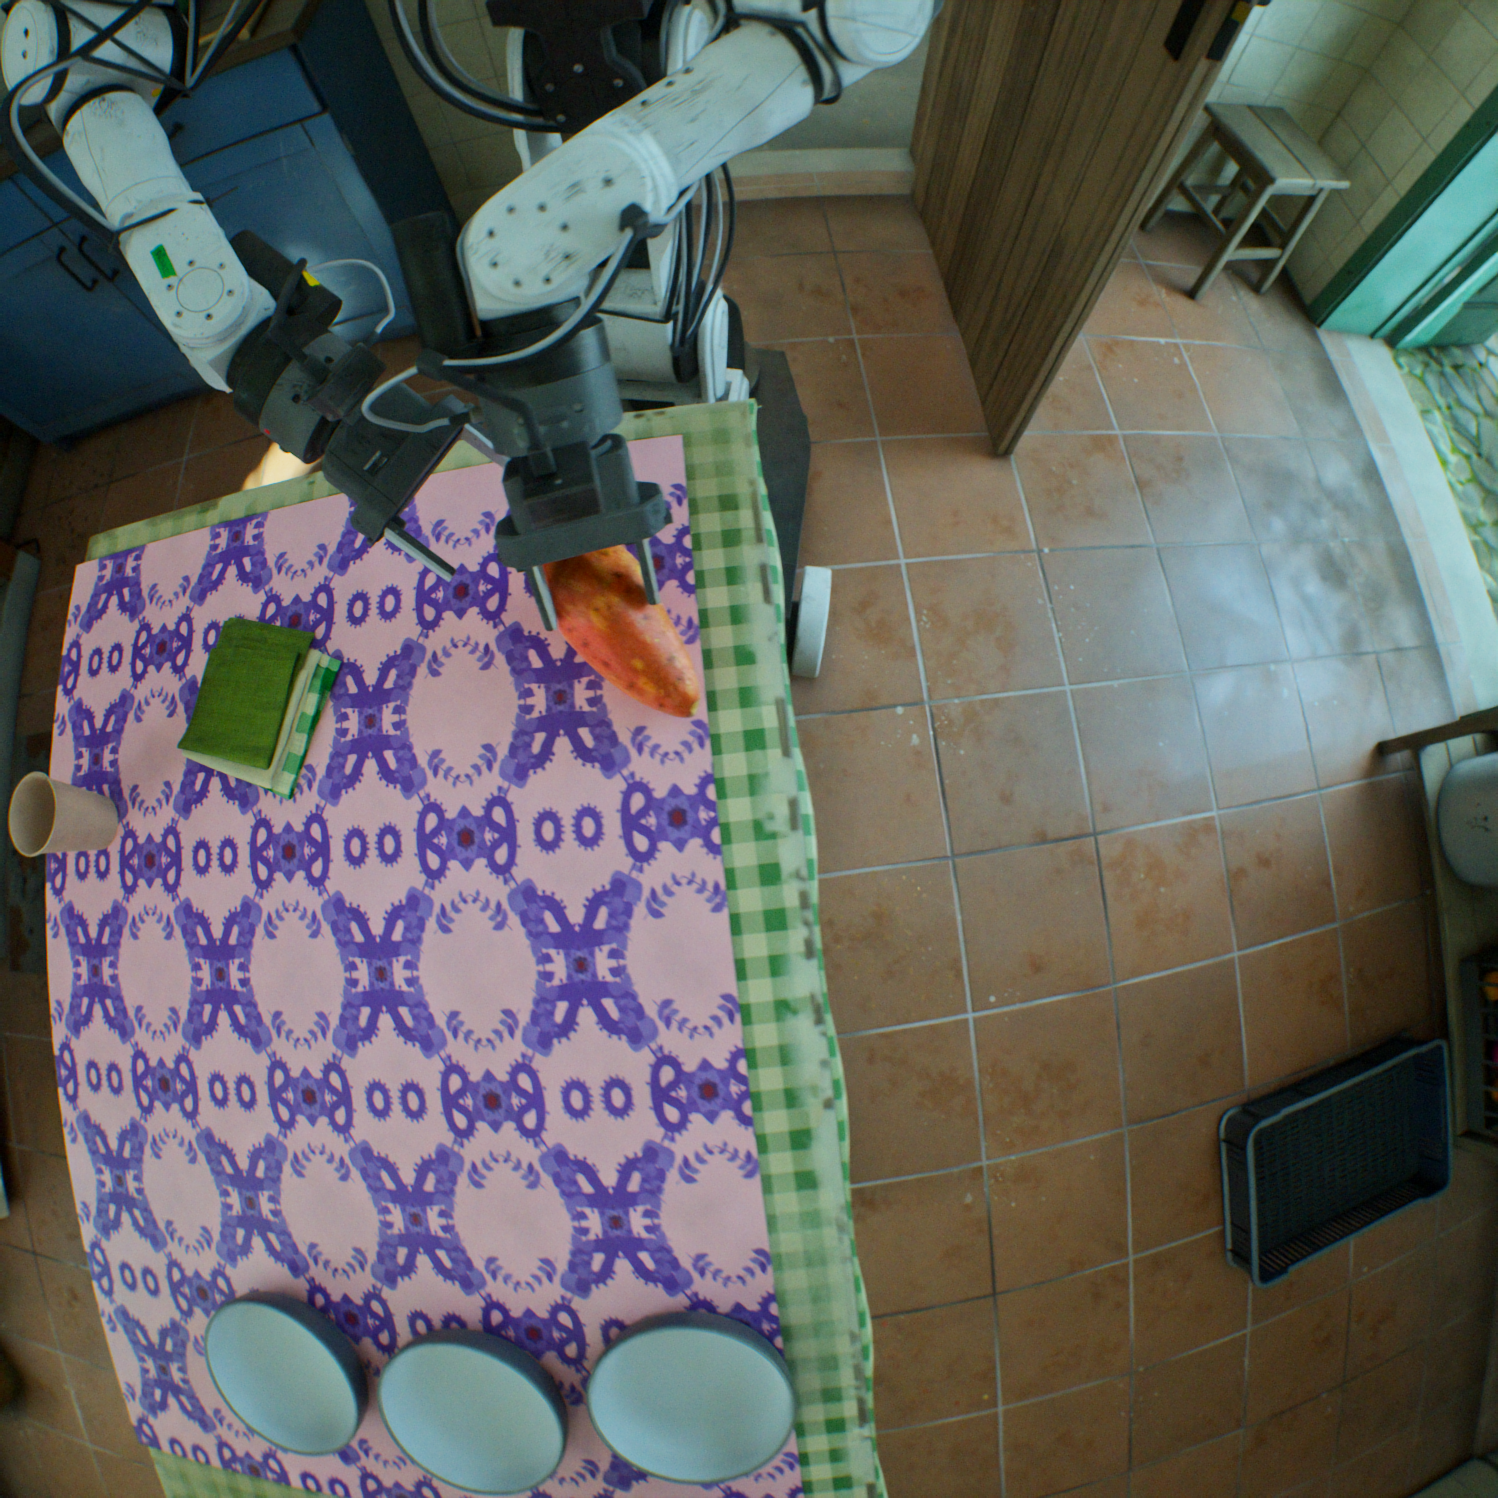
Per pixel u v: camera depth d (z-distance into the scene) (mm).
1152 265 1637
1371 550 1458
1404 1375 1010
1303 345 1596
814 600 1198
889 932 1278
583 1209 496
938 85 1293
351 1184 494
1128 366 1552
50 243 906
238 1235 477
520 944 542
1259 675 1385
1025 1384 1072
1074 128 850
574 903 549
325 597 604
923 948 1272
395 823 561
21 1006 1200
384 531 456
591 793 568
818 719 1361
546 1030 528
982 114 1131
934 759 1345
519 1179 500
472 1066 520
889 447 1487
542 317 364
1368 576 1442
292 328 384
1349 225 1376
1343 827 1313
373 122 1059
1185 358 1565
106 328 1174
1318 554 1451
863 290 1586
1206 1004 1240
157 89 323
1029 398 1267
